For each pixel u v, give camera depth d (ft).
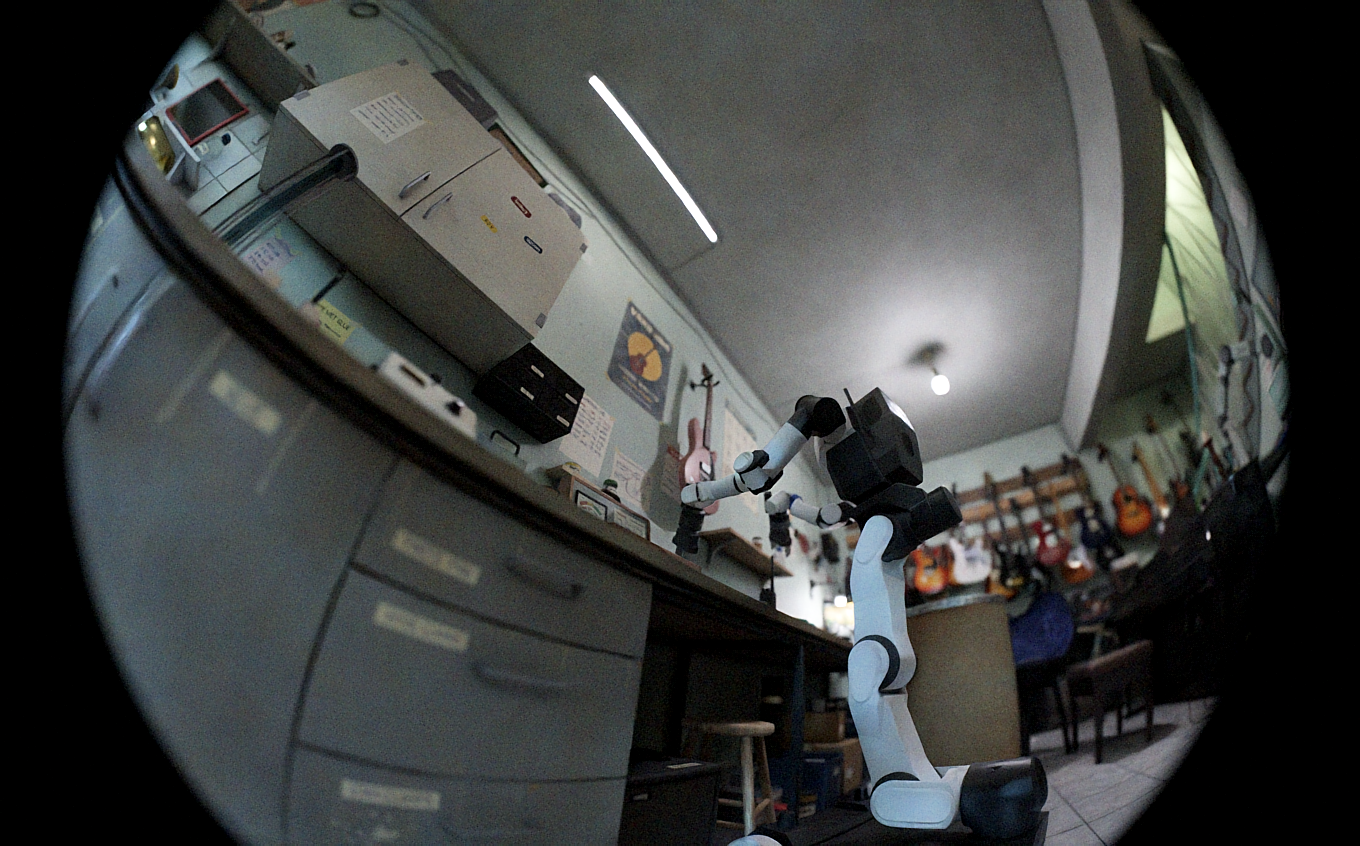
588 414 5.043
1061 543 7.476
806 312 8.554
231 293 0.824
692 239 7.519
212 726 0.403
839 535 13.155
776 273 7.884
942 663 3.943
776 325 8.967
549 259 3.745
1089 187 4.413
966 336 8.252
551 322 4.966
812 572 10.606
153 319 0.569
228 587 0.677
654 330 7.175
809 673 8.460
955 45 3.745
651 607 3.152
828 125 5.397
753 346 9.571
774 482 3.843
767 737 4.682
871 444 3.541
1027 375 8.773
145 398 0.536
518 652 1.484
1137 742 1.714
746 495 8.312
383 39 3.279
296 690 0.732
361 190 2.195
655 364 6.830
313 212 2.304
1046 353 8.053
